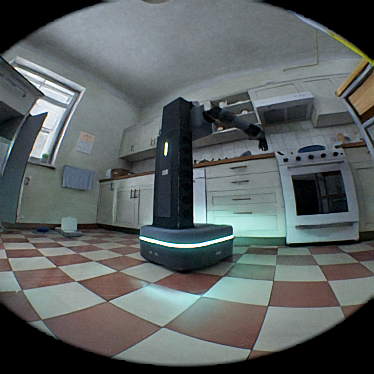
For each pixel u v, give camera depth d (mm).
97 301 332
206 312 310
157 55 1917
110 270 609
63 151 1859
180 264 620
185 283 515
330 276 401
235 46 1685
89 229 1917
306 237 884
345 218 776
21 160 461
